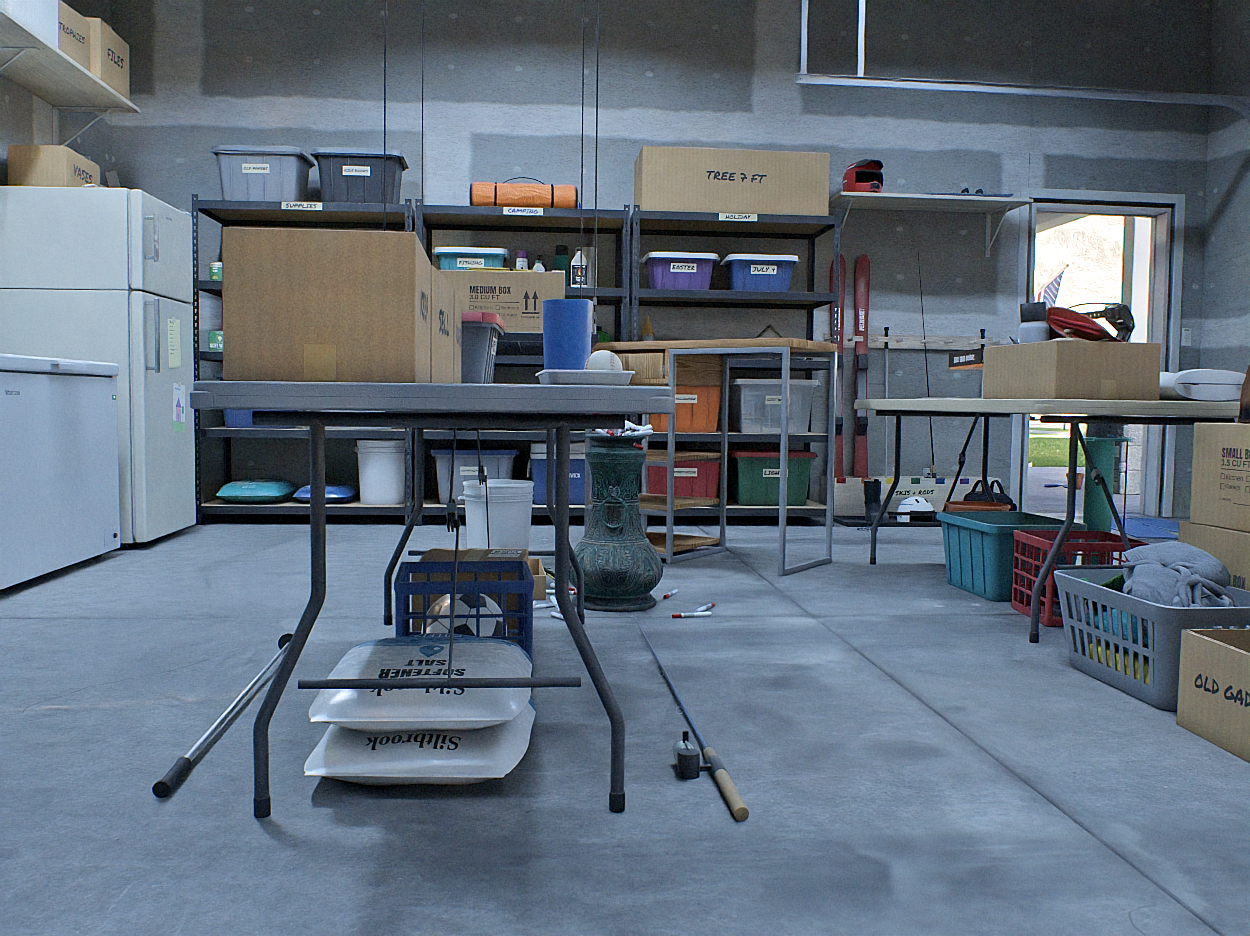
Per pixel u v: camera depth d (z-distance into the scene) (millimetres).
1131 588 2651
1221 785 1998
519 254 6109
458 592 2548
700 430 6247
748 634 3296
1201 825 1804
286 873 1587
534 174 6537
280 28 6348
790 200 6166
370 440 6311
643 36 6535
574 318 2722
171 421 5220
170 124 6332
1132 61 6810
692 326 6685
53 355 4792
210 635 3175
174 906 1474
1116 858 1671
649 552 3683
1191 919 1467
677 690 2643
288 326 1671
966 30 6703
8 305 4760
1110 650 2690
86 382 4336
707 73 6584
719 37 6575
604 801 1899
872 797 1931
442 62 6443
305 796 1899
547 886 1560
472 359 2988
